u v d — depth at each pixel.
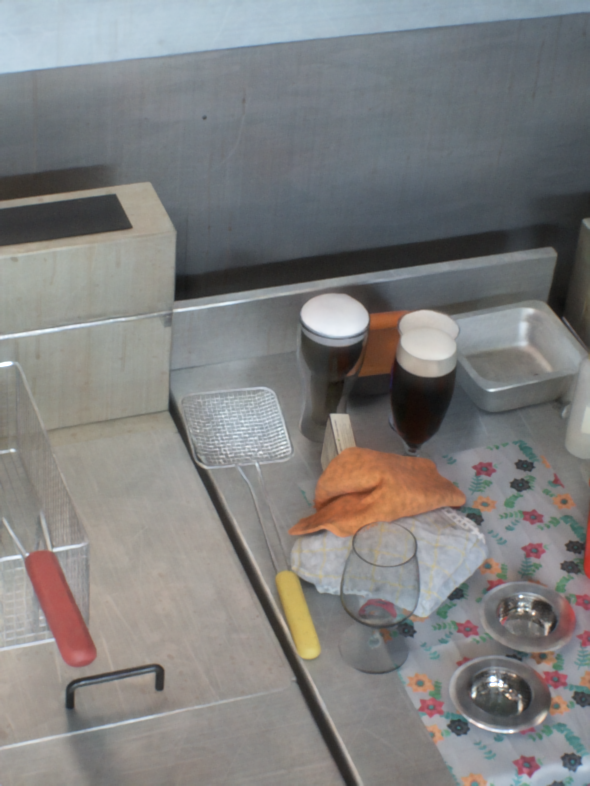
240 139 2.518
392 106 2.568
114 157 2.468
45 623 2.143
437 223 2.723
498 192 2.726
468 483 2.409
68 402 2.389
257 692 2.087
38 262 2.242
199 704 2.067
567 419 2.525
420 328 2.318
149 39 0.917
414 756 2.055
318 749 2.034
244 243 2.628
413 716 2.100
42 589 1.818
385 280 2.572
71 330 2.321
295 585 2.217
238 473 2.394
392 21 0.958
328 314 2.338
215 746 2.026
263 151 2.543
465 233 2.752
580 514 2.378
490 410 2.514
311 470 2.408
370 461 2.271
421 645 2.184
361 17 0.950
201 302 2.498
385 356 2.517
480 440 2.479
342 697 2.114
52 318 2.300
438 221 2.721
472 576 2.278
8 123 2.383
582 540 2.341
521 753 2.066
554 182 2.750
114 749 2.012
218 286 2.659
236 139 2.516
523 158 2.702
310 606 2.221
